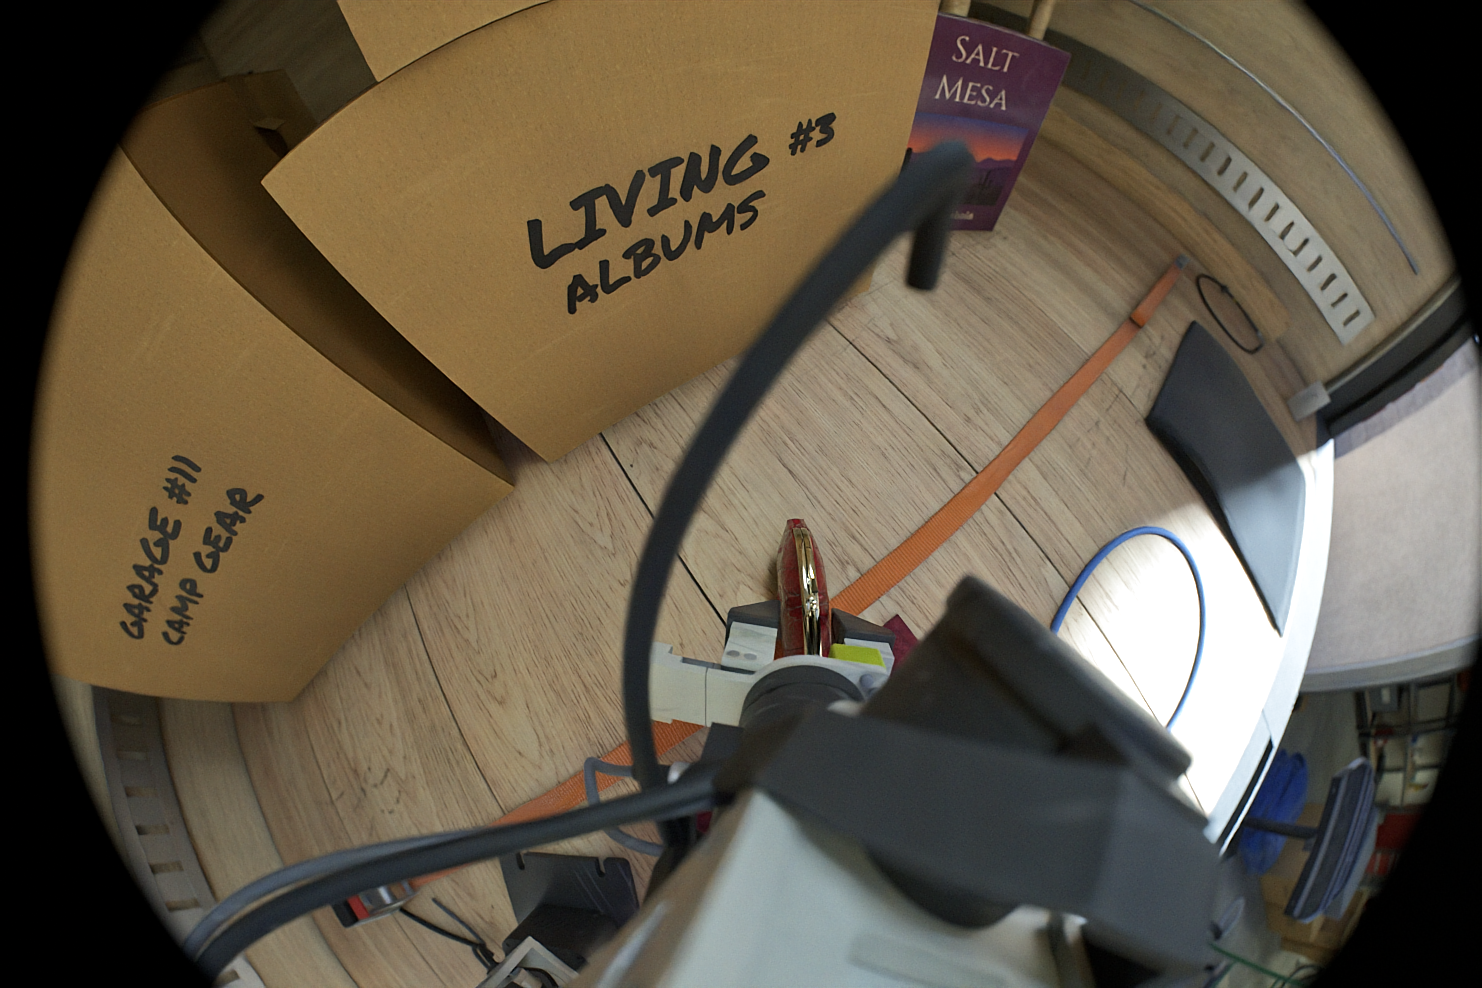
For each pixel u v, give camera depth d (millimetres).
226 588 144
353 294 199
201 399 84
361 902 157
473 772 262
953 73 255
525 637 305
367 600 292
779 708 123
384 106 77
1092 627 291
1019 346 396
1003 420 363
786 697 128
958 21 198
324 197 87
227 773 177
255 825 172
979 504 330
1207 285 475
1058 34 425
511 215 163
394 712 276
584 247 207
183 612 107
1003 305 419
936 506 335
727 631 188
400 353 248
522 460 362
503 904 217
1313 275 269
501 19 76
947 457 351
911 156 356
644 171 186
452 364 211
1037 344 398
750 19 127
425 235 140
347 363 164
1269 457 332
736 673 156
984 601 55
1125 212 538
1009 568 314
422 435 233
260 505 150
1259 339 435
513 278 194
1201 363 380
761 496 343
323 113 655
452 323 190
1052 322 411
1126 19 267
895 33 157
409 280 152
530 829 56
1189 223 474
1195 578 297
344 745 258
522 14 79
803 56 158
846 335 401
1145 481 337
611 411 354
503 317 211
